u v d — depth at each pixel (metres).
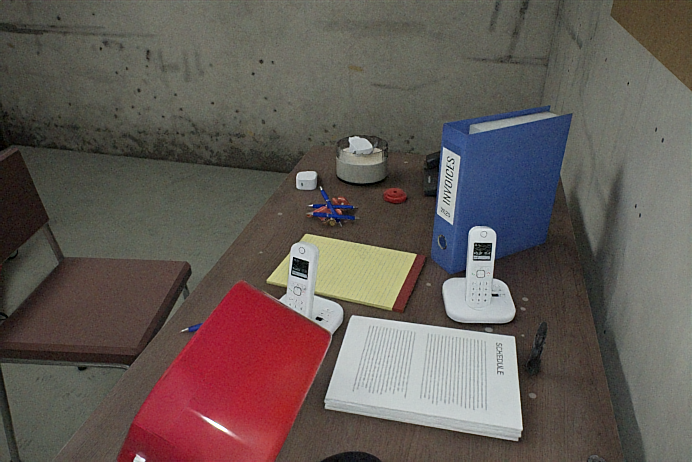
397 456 0.801
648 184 1.008
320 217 1.407
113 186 3.290
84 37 3.348
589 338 1.027
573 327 1.054
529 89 2.889
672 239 0.860
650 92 1.069
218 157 3.535
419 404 0.855
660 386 0.835
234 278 1.190
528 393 0.908
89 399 1.848
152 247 2.691
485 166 1.110
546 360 0.975
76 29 3.335
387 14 2.875
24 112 3.722
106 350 1.374
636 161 1.104
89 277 1.636
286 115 3.284
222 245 2.711
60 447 1.682
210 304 1.110
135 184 3.316
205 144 3.511
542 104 2.847
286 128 3.325
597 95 1.548
